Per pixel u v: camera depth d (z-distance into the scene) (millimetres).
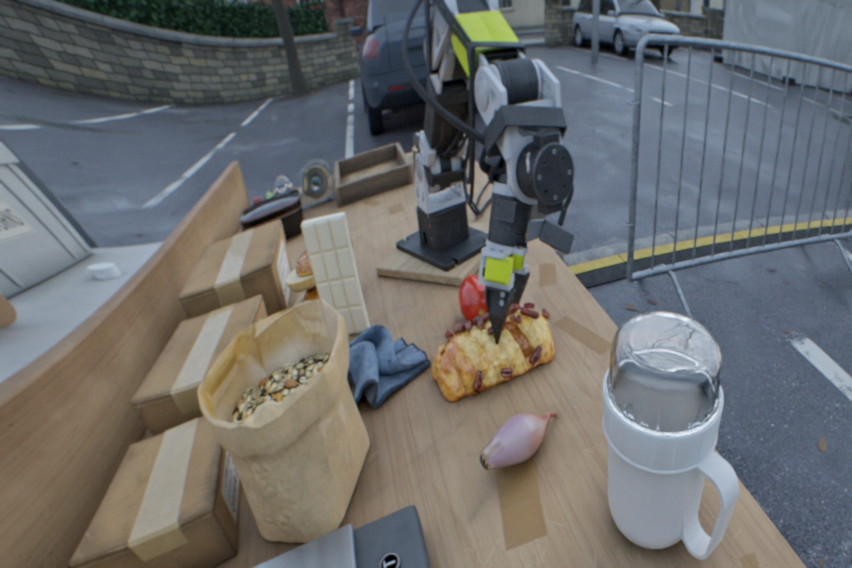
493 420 566
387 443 532
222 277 602
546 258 852
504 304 560
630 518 430
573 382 619
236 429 330
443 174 736
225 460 433
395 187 1141
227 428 327
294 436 370
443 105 639
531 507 485
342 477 443
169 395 451
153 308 592
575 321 715
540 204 523
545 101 502
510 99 494
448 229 803
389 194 1113
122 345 513
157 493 377
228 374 402
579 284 791
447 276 770
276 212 900
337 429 420
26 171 2620
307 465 401
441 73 585
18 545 356
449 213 791
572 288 781
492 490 497
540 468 521
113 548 335
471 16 504
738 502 505
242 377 428
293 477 393
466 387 583
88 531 344
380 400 571
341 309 650
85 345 461
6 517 355
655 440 367
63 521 390
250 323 551
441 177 739
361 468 505
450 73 589
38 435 392
